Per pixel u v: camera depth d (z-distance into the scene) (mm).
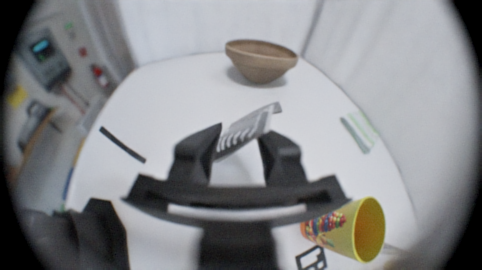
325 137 281
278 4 434
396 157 228
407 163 176
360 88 389
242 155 234
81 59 343
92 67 509
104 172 155
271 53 449
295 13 485
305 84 457
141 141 225
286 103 353
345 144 272
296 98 378
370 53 278
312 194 62
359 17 240
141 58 490
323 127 304
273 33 592
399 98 202
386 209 136
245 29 548
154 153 213
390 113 253
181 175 62
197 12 408
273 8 455
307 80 489
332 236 77
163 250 105
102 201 111
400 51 140
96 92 633
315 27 530
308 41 625
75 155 347
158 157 209
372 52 266
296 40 640
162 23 389
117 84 945
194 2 360
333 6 338
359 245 60
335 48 465
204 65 487
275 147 79
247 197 56
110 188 140
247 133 107
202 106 313
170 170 63
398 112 214
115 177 159
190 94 343
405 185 161
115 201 129
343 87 501
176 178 60
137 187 50
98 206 100
